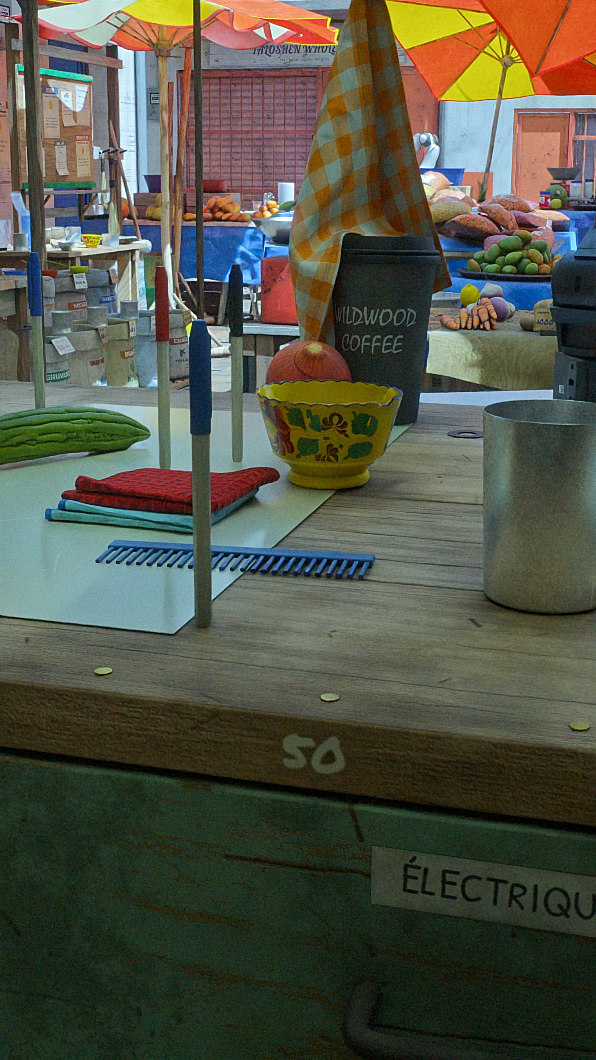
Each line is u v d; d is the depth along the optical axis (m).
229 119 14.595
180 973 0.561
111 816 0.551
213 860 0.542
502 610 0.640
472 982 0.523
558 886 0.502
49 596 0.653
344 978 0.539
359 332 1.079
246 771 0.527
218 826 0.538
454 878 0.513
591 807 0.490
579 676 0.556
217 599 0.654
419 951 0.526
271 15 8.187
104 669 0.559
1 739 0.557
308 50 13.985
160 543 0.737
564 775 0.490
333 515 0.819
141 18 6.938
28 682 0.547
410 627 0.616
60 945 0.575
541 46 5.896
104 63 8.545
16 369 4.186
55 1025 0.588
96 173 10.747
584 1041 0.516
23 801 0.562
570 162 13.567
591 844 0.494
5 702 0.552
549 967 0.512
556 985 0.513
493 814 0.512
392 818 0.515
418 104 13.885
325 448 0.853
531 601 0.632
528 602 0.633
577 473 0.611
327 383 0.931
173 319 5.585
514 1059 0.488
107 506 0.799
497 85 12.312
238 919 0.546
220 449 1.004
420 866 0.516
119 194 9.007
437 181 6.489
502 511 0.630
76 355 4.761
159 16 7.016
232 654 0.580
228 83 14.499
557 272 1.438
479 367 3.264
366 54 1.086
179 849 0.546
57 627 0.612
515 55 11.928
